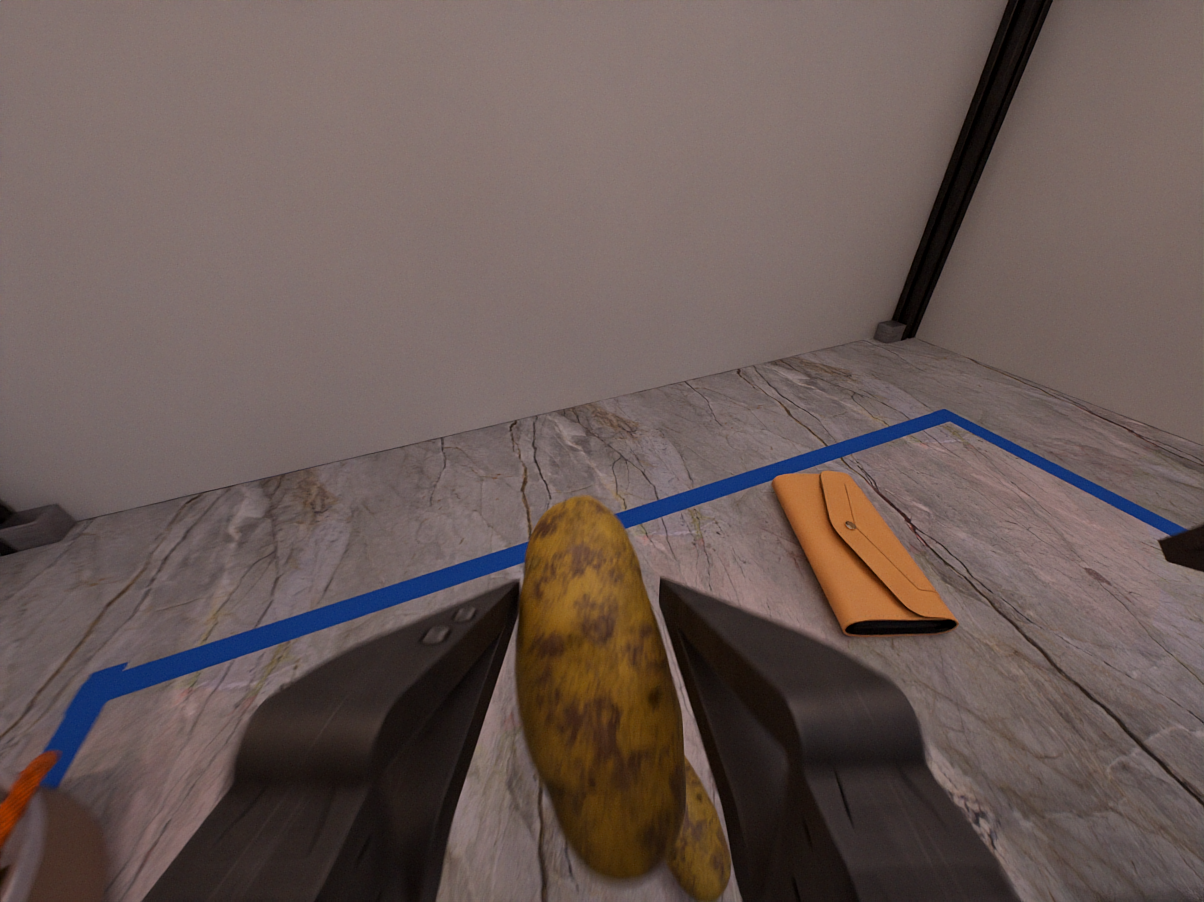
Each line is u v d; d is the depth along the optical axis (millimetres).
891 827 53
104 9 347
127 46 361
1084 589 407
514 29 443
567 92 488
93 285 432
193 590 449
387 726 61
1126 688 335
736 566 445
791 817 63
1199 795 281
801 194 668
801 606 405
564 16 452
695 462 591
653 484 557
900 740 61
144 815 295
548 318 627
